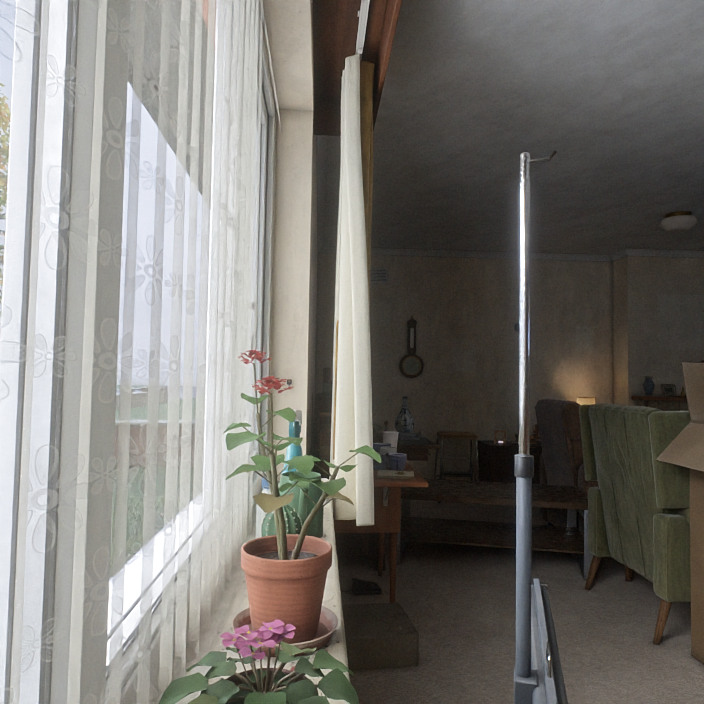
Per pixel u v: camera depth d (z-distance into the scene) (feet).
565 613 9.397
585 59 7.836
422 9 6.841
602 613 9.424
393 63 8.019
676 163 11.455
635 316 18.743
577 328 19.627
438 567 11.603
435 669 7.499
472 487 12.567
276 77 5.882
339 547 10.877
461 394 19.300
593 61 7.881
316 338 19.115
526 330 3.616
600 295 19.725
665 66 7.974
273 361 6.440
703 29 7.131
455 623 8.934
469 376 19.343
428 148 10.931
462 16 6.959
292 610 2.402
